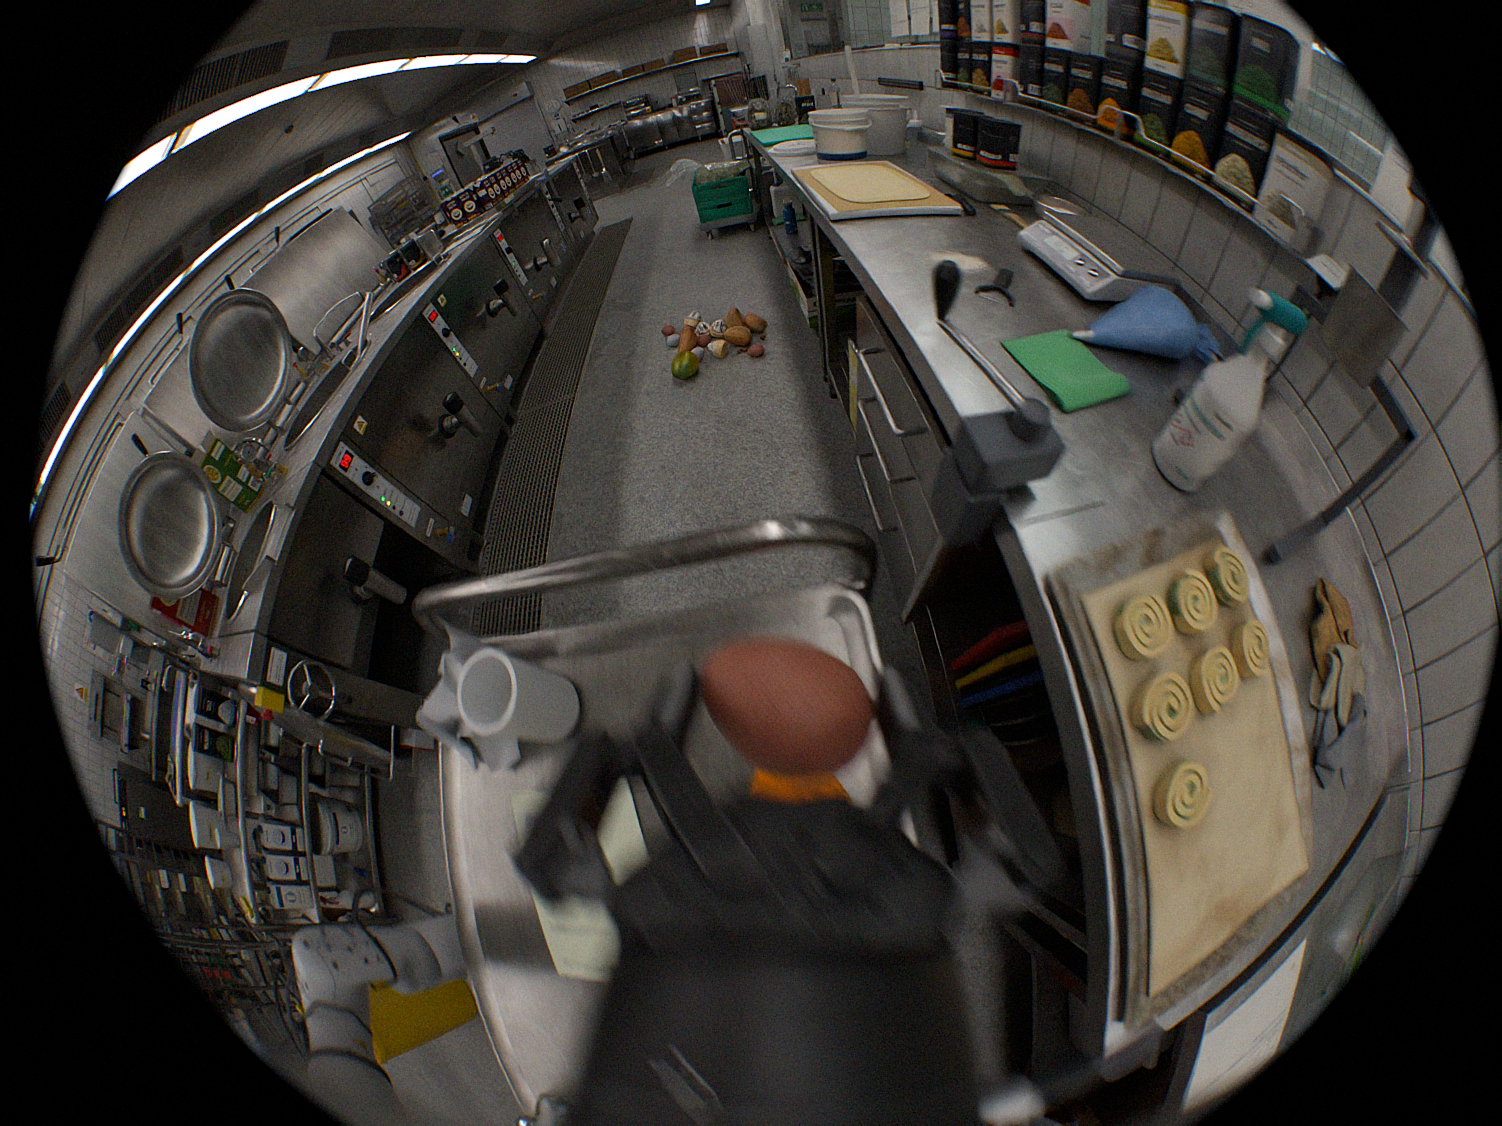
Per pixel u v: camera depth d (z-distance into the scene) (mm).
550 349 2281
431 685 1282
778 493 1465
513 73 3748
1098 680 282
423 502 1170
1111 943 152
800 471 1497
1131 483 366
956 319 535
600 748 112
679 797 92
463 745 306
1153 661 270
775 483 1488
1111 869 195
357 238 1406
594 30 3428
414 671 1322
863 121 897
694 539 312
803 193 907
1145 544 319
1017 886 64
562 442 1800
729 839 77
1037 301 545
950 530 432
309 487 678
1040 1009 386
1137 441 391
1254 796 161
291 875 402
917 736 117
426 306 1175
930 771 114
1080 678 289
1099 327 460
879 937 56
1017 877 65
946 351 502
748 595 1298
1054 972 245
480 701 295
